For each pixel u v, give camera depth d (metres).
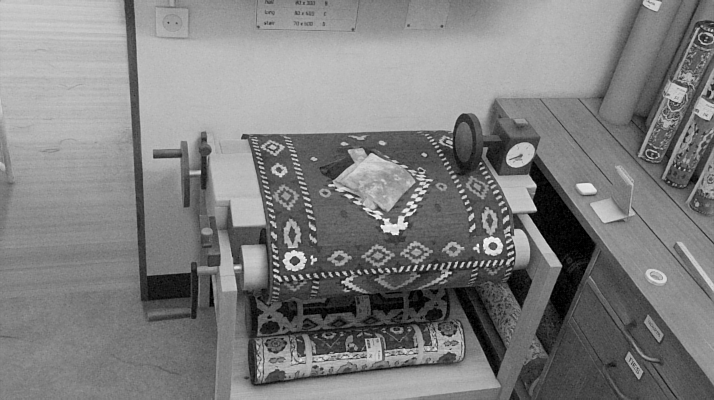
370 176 1.915
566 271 2.718
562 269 2.711
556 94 2.457
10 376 2.264
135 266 2.699
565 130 2.271
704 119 1.962
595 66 2.425
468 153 1.980
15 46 3.855
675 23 2.230
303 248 1.782
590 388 1.949
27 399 2.209
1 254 2.662
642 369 1.743
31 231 2.775
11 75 3.626
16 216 2.830
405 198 1.910
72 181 3.040
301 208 1.822
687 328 1.635
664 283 1.740
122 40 4.074
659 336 1.679
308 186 1.887
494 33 2.253
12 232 2.758
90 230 2.820
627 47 2.231
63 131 3.313
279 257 1.759
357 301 2.282
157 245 2.435
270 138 2.064
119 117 3.464
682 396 1.620
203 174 1.952
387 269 1.833
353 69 2.208
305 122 2.281
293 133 2.295
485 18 2.213
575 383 2.016
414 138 2.164
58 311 2.486
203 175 1.954
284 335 2.274
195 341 2.458
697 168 2.146
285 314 2.215
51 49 3.883
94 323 2.464
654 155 2.163
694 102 2.132
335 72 2.199
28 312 2.467
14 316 2.447
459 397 2.206
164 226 2.394
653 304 1.682
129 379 2.306
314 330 2.285
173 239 2.436
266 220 1.775
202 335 2.482
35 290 2.547
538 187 2.632
